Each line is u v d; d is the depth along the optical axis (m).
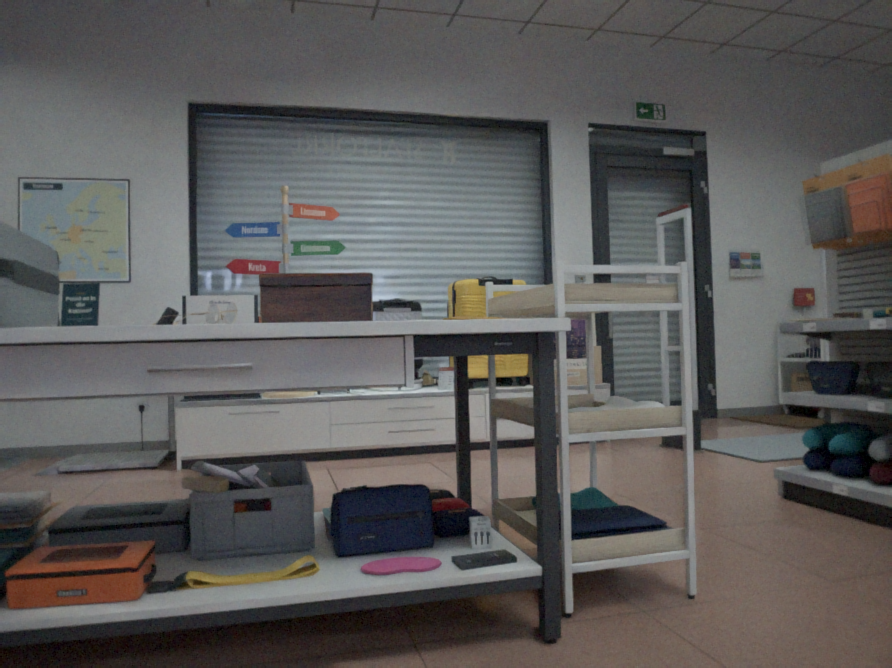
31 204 4.546
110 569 1.377
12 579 1.339
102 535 1.682
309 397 4.142
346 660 1.495
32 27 4.577
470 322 1.489
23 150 4.546
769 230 6.015
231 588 1.459
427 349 1.504
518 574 1.539
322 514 2.105
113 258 4.669
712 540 2.308
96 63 4.677
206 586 1.468
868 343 2.764
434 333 1.468
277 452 4.109
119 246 4.680
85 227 4.629
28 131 4.557
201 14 4.862
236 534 1.676
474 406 4.402
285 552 1.708
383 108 5.177
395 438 4.268
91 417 4.608
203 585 1.466
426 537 1.708
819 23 5.338
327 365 1.447
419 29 5.265
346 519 1.657
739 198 5.945
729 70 5.963
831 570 1.958
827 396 2.655
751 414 5.898
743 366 5.905
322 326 1.409
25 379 1.301
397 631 1.646
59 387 1.316
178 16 4.822
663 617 1.678
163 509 1.824
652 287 1.805
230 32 4.910
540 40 5.516
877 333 2.720
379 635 1.625
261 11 4.969
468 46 5.361
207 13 4.873
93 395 1.331
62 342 1.309
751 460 3.769
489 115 5.387
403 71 5.224
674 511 2.720
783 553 2.136
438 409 4.342
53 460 4.406
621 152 5.668
